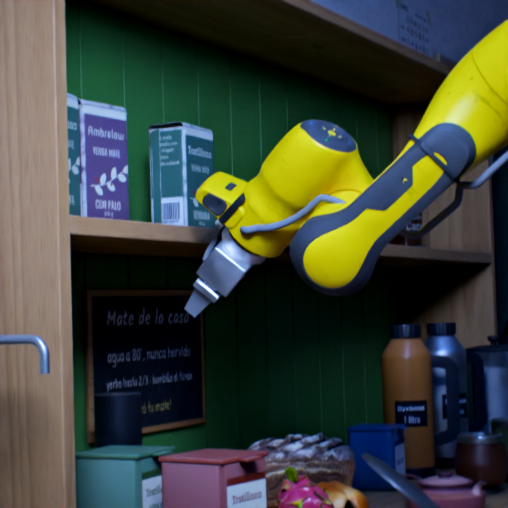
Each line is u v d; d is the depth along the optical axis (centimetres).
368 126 273.6
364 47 221.0
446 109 136.7
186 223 179.7
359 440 202.5
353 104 267.0
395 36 294.7
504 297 329.8
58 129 138.9
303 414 238.9
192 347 202.7
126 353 186.1
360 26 211.7
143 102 195.0
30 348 139.4
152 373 192.0
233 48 218.6
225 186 155.7
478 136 136.2
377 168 277.0
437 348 228.3
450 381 218.3
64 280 138.5
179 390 198.6
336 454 185.4
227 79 219.0
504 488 199.4
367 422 265.4
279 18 197.4
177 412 197.8
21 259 140.4
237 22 199.2
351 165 147.9
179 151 180.2
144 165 194.4
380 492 199.3
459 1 337.3
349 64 235.9
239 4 187.7
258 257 156.2
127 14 191.8
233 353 216.2
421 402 214.5
